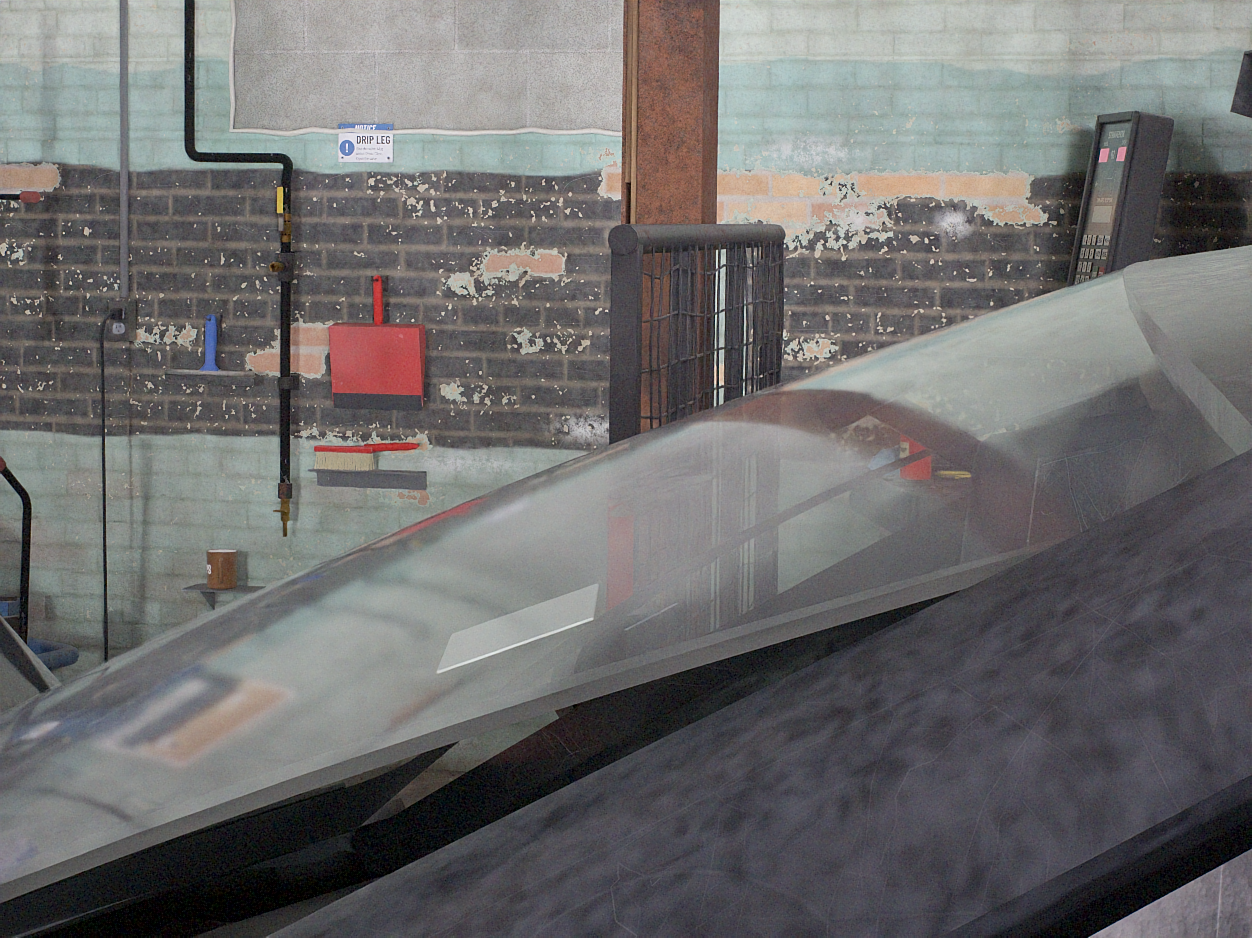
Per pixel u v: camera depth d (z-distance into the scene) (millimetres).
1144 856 508
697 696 1937
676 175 5049
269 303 7514
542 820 572
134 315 7599
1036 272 6979
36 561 7746
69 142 7621
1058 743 514
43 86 7629
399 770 2005
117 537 7680
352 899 584
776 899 514
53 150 7635
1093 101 6910
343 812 2017
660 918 521
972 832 509
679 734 578
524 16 7265
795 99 7100
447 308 7382
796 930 508
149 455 7635
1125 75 6887
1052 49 6925
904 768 524
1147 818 501
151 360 7611
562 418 7326
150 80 7547
